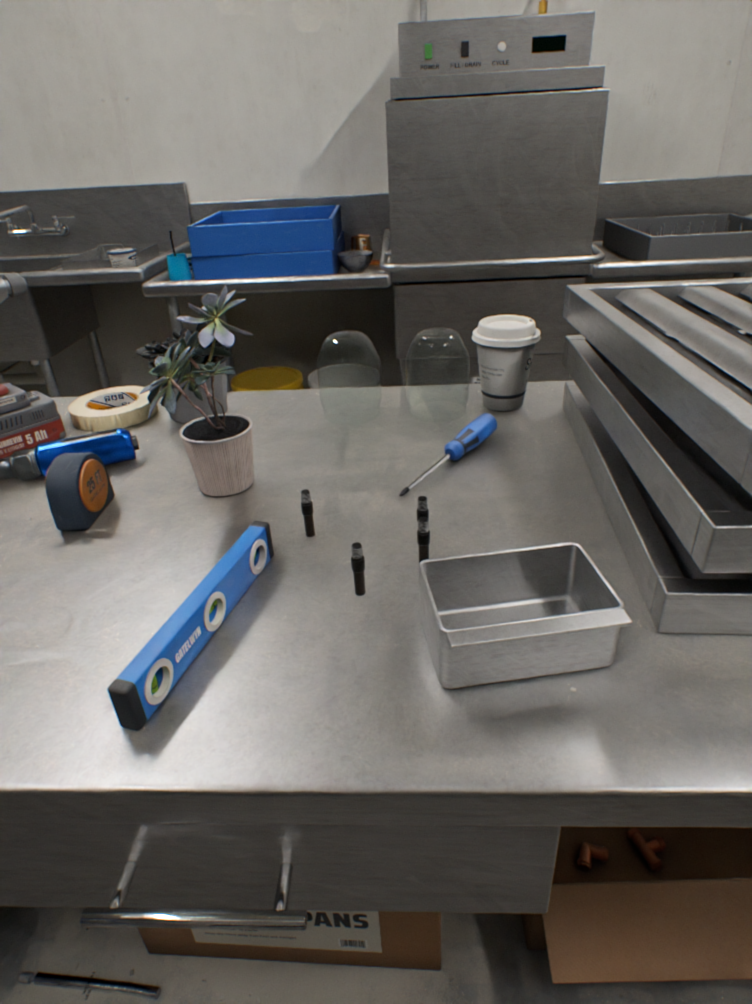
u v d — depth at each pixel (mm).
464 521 687
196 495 767
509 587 552
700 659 497
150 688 465
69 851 479
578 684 481
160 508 744
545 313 2216
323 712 469
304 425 937
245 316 2954
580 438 820
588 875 975
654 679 481
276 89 2501
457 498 731
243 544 597
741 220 2446
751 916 778
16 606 596
